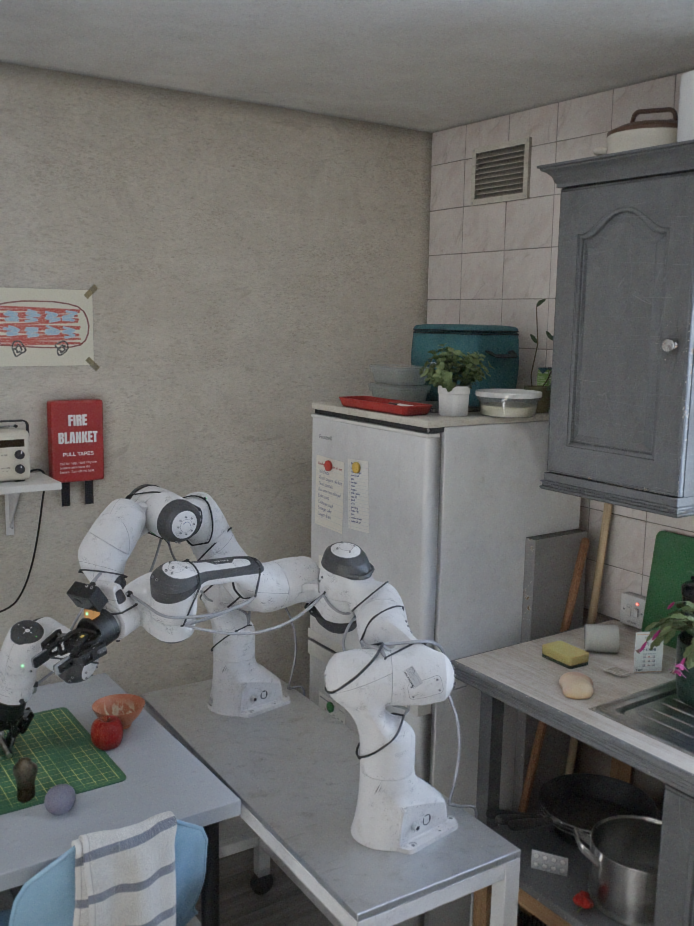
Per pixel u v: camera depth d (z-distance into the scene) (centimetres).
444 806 187.6
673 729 193.9
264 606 201.9
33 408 251.2
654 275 207.2
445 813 188.1
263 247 284.4
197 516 215.6
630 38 206.1
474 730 252.3
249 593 199.4
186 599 186.6
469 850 180.2
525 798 257.3
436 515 233.6
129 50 222.8
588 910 204.8
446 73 238.7
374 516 249.4
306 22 199.5
